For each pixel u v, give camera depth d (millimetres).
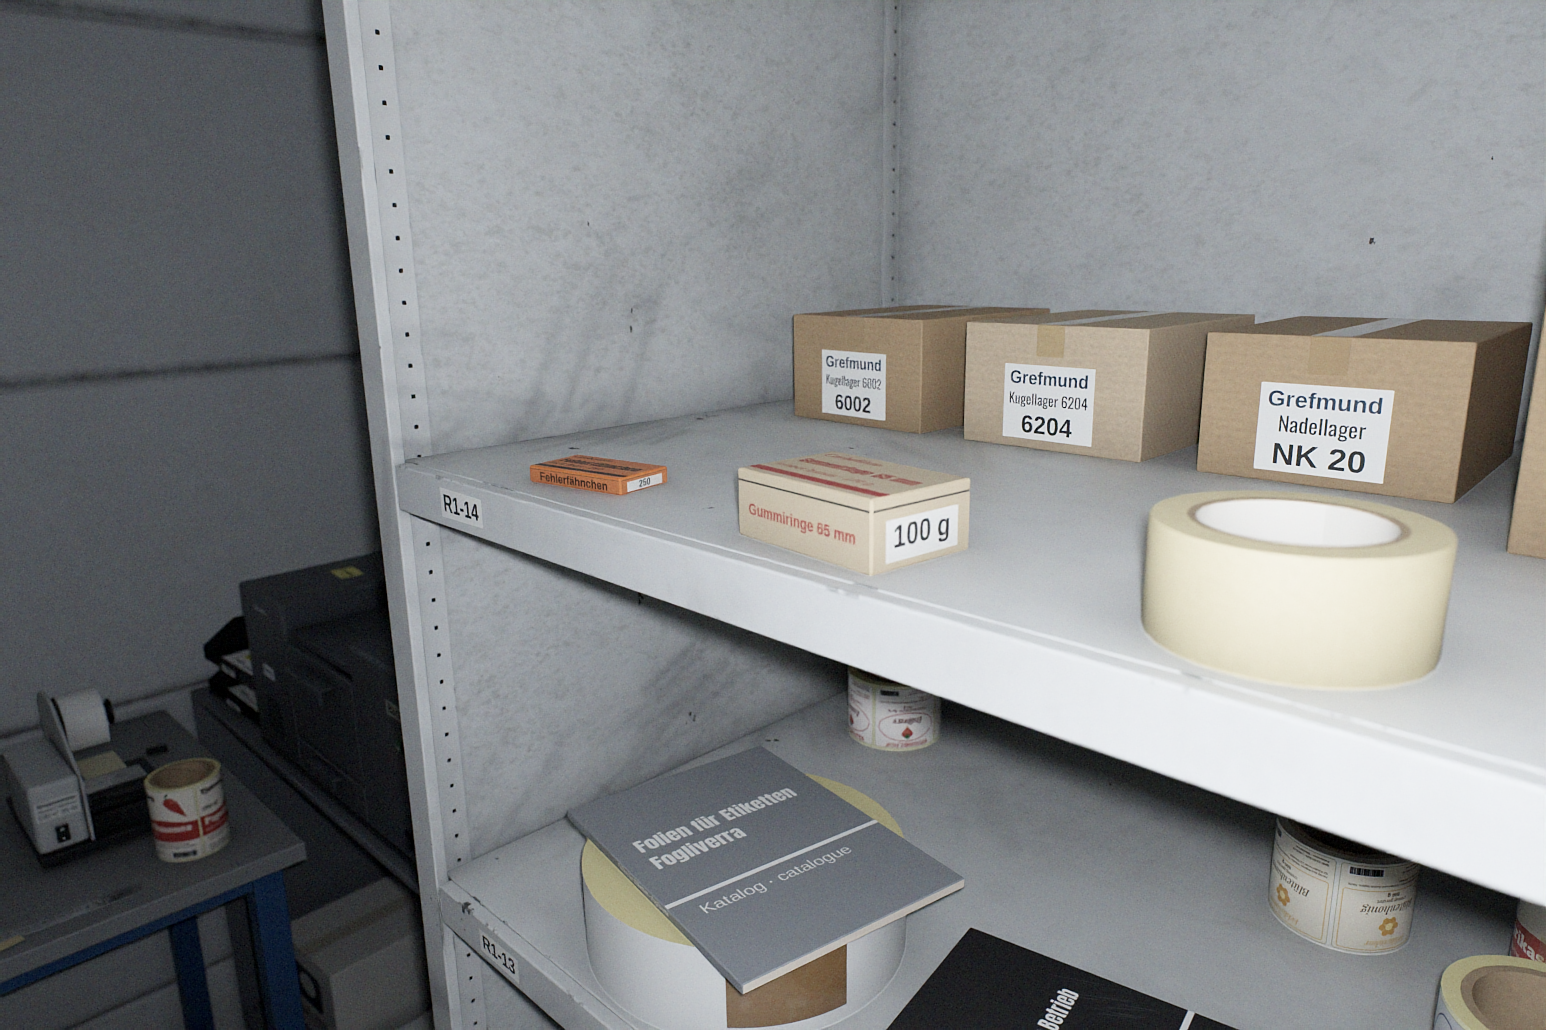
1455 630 441
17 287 1799
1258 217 960
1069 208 1089
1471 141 836
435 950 956
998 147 1135
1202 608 404
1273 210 950
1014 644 441
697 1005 733
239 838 1602
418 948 2228
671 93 990
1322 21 895
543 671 992
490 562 932
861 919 735
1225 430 736
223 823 1581
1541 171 808
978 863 944
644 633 1074
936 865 798
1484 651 418
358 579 1791
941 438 905
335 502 2251
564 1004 795
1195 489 702
